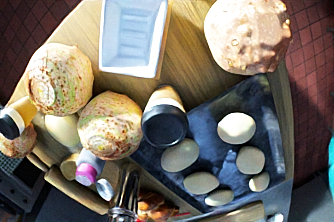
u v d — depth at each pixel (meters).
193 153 0.325
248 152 0.337
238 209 0.561
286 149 0.378
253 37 0.144
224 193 0.439
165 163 0.336
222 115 0.314
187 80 0.281
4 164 0.936
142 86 0.288
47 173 0.391
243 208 0.552
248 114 0.312
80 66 0.205
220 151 0.369
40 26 0.957
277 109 0.309
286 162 0.411
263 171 0.403
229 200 0.437
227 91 0.280
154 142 0.216
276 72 0.264
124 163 0.403
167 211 0.450
